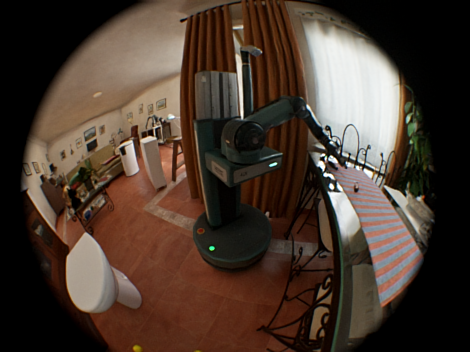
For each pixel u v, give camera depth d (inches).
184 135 42.54
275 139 32.54
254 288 26.55
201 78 15.44
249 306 21.65
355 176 15.33
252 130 12.21
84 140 102.34
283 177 41.07
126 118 180.13
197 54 23.61
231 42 17.86
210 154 21.45
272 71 21.24
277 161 21.65
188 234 43.38
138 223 45.75
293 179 38.74
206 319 17.95
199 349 8.20
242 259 26.13
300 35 10.05
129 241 37.00
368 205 8.90
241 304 22.43
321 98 23.45
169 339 9.19
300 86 21.67
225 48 21.30
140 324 10.22
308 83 23.01
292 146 32.23
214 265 29.83
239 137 12.35
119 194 63.88
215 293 25.64
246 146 12.91
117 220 45.27
